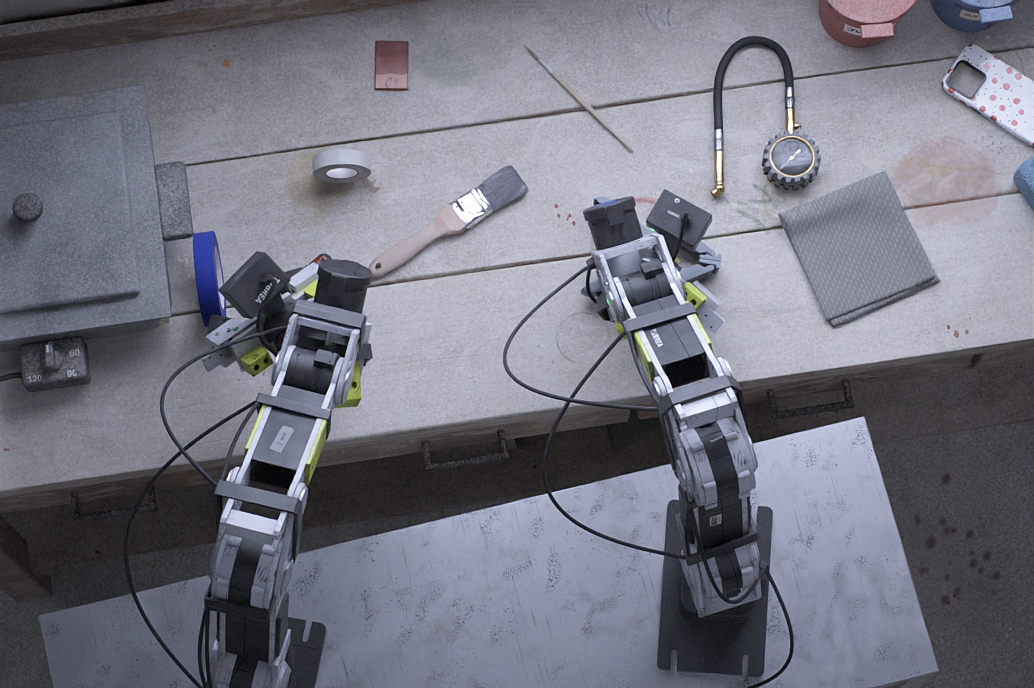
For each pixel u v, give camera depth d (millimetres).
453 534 3070
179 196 3093
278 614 2758
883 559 3062
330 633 3037
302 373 2777
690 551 2839
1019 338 3115
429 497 3772
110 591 3933
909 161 3178
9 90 3204
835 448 3100
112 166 3080
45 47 3191
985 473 3985
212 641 3034
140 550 3750
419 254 3145
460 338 3115
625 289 2832
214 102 3200
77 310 3042
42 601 3928
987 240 3150
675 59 3216
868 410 3809
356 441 3087
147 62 3215
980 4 3109
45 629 3037
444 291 3131
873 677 3022
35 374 3050
